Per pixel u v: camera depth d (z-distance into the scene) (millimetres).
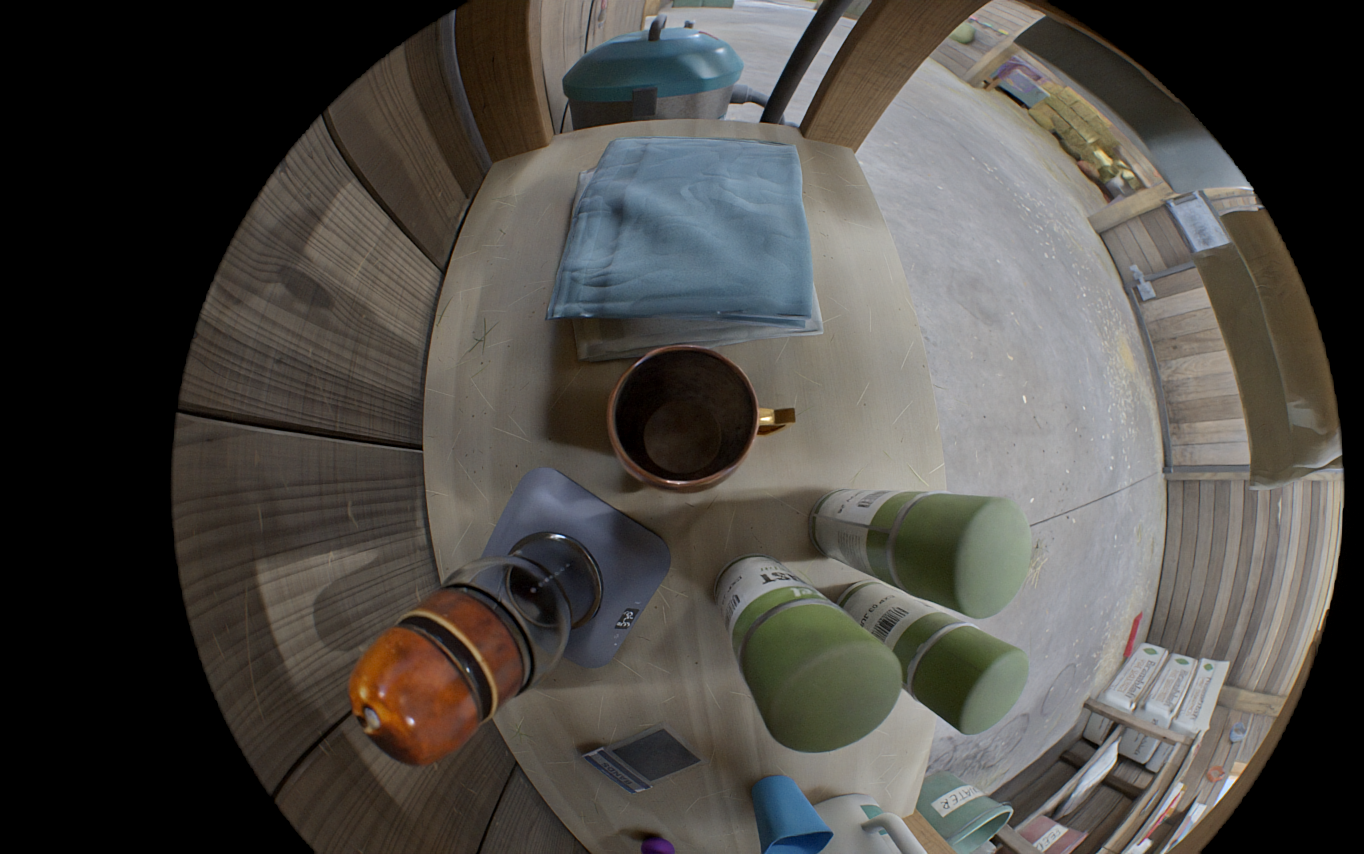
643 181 193
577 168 235
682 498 270
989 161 801
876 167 646
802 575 291
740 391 224
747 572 231
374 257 104
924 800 604
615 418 211
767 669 124
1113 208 794
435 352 215
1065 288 838
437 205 156
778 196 212
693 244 196
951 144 745
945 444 664
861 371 302
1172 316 769
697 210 198
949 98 827
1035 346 755
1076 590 819
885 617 231
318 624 70
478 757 183
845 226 301
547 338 243
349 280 85
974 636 166
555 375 246
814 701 112
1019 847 379
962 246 700
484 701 83
